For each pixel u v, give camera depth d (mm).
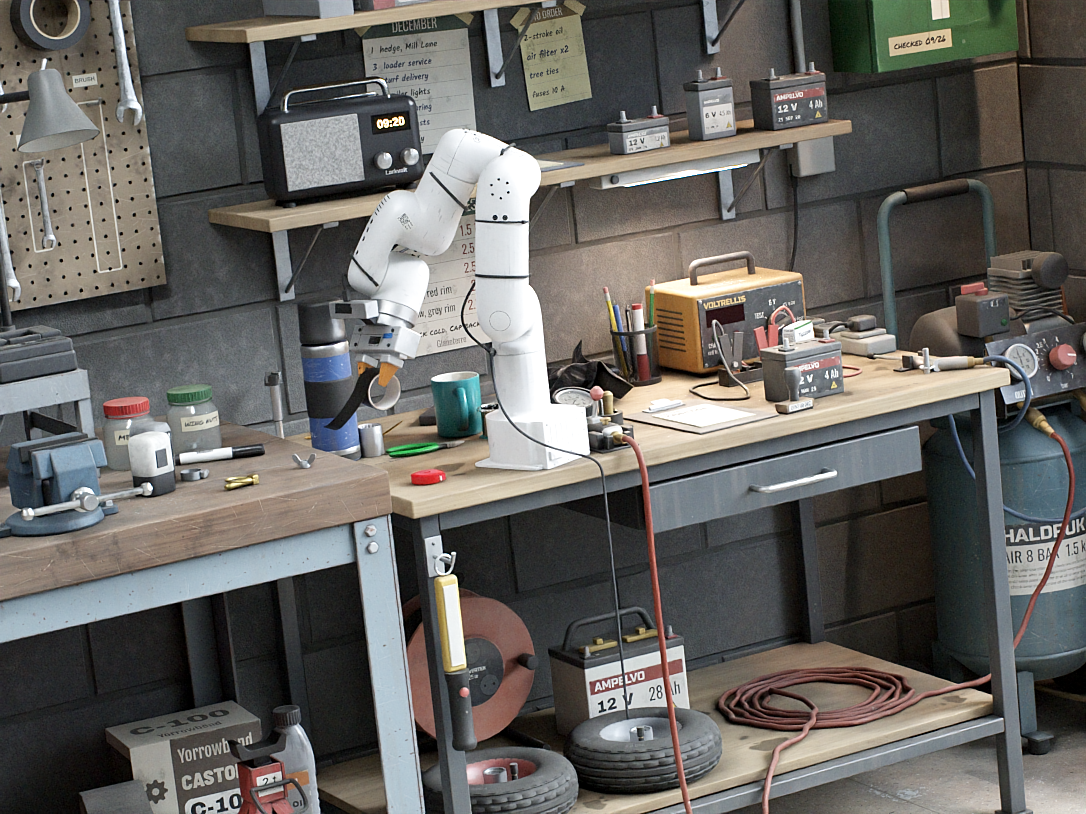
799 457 4949
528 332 4734
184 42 5020
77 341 4999
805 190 5649
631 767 4941
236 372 5138
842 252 5707
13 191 4883
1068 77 5725
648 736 5049
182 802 4936
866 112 5694
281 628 5182
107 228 4968
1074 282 5823
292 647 5193
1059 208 5820
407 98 5022
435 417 5044
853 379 5160
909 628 5891
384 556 4462
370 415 5270
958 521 5556
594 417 4850
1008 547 5515
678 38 5477
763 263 5624
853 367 5243
